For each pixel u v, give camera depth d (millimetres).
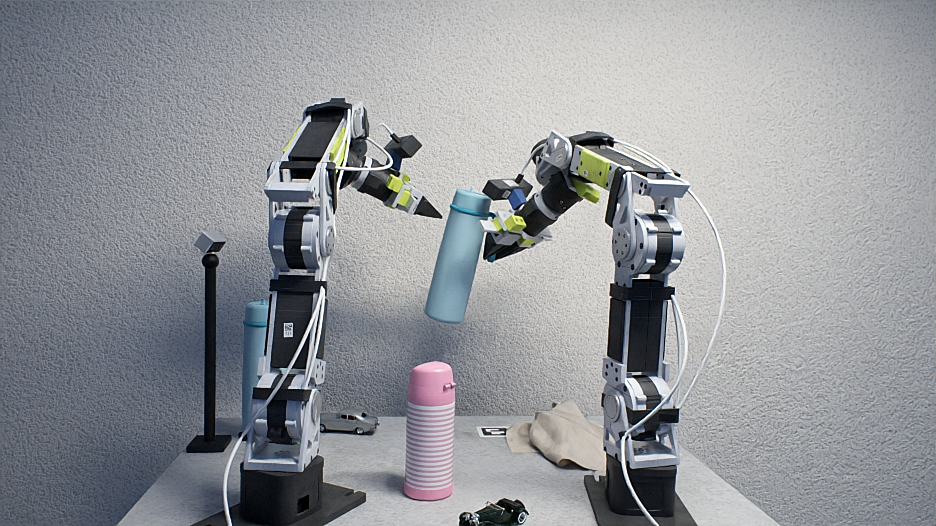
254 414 926
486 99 1526
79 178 1460
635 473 965
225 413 1521
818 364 1640
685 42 1558
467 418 1445
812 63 1588
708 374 1617
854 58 1596
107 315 1484
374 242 1525
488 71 1522
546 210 1225
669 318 1599
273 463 917
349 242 1520
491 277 1554
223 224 1493
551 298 1570
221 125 1478
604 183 1033
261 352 1249
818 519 1667
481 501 1029
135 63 1454
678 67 1560
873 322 1645
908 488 1682
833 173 1611
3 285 1461
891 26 1599
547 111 1540
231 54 1470
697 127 1574
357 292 1529
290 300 982
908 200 1632
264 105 1483
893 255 1638
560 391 1587
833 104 1599
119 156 1464
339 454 1212
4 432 1482
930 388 1670
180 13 1455
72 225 1465
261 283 1509
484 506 1012
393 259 1531
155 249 1483
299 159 1059
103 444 1502
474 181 1536
